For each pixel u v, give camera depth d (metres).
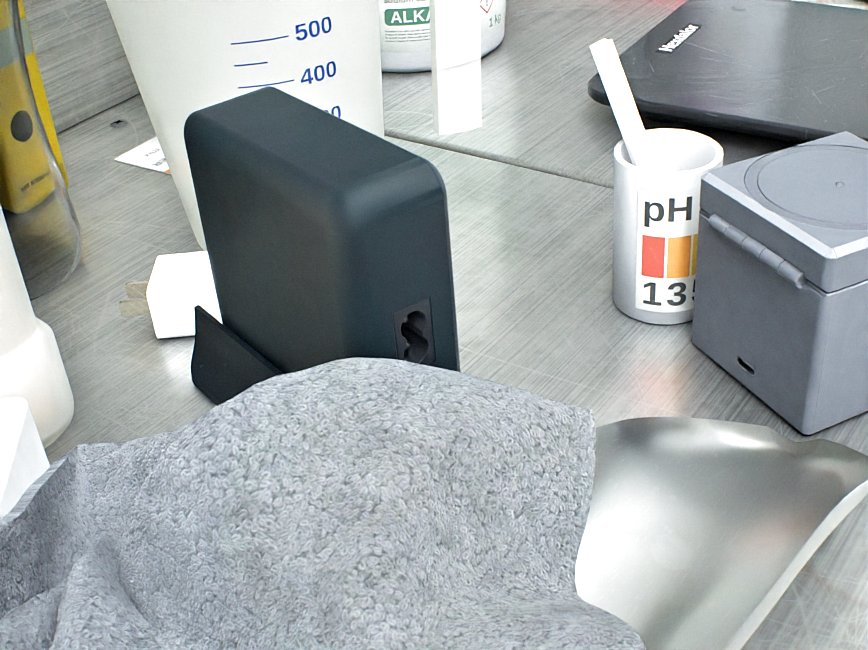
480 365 0.380
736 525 0.304
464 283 0.424
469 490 0.267
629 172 0.366
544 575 0.272
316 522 0.251
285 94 0.337
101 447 0.333
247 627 0.255
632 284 0.387
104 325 0.421
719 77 0.525
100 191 0.519
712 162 0.362
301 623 0.245
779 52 0.547
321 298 0.302
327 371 0.277
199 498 0.260
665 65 0.543
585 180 0.490
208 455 0.261
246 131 0.316
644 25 0.645
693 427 0.332
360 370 0.279
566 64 0.602
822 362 0.319
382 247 0.285
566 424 0.284
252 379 0.357
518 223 0.459
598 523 0.301
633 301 0.391
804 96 0.500
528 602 0.260
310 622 0.243
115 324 0.421
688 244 0.372
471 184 0.492
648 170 0.361
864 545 0.297
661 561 0.294
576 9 0.677
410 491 0.256
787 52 0.546
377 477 0.256
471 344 0.391
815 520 0.289
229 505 0.258
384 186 0.283
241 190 0.316
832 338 0.316
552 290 0.415
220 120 0.324
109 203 0.507
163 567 0.266
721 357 0.364
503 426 0.275
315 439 0.262
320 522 0.251
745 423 0.330
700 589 0.283
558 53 0.617
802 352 0.323
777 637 0.274
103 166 0.542
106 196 0.514
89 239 0.480
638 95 0.514
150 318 0.422
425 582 0.250
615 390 0.363
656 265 0.377
